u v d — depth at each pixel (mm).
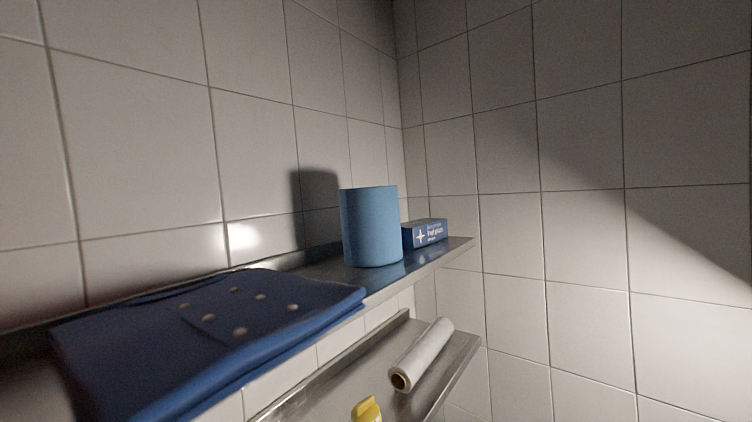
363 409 597
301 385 701
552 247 855
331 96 840
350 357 833
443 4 994
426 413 634
